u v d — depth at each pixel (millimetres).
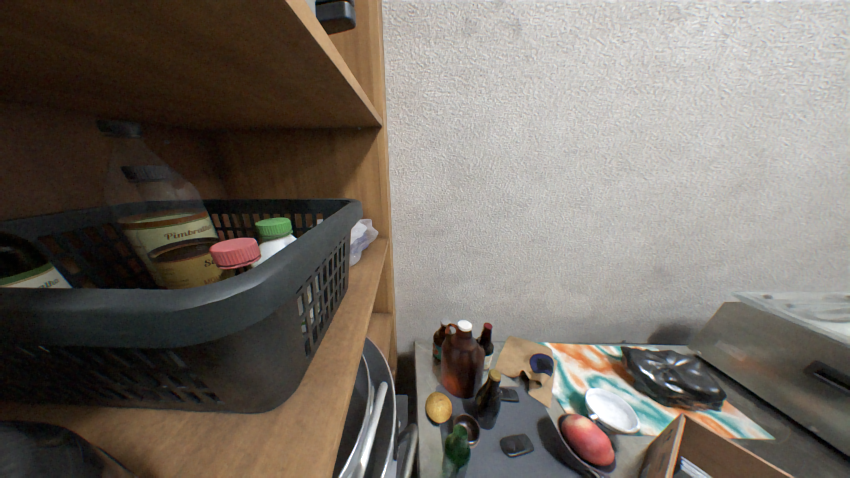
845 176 621
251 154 555
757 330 606
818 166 612
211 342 131
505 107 575
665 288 809
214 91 245
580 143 606
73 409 203
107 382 171
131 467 164
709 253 741
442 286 838
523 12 493
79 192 333
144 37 139
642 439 528
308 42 147
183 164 487
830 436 502
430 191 679
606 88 550
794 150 597
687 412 580
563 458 487
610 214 692
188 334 102
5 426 90
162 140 445
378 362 460
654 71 532
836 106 551
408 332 954
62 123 317
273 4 112
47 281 215
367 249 562
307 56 167
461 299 863
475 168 644
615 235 723
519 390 642
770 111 560
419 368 717
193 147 510
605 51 518
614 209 685
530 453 504
